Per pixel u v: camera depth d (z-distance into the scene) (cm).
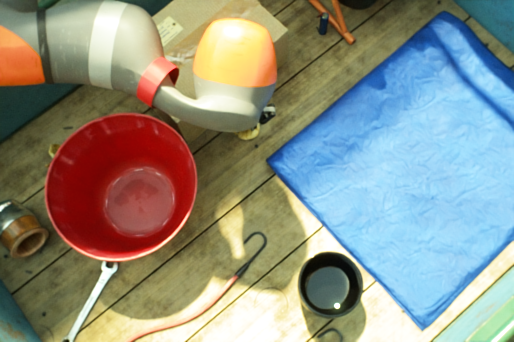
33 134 119.5
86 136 105.1
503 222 108.0
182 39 110.2
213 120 81.2
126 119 104.8
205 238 110.5
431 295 104.3
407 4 125.2
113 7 79.8
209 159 115.8
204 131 117.8
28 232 104.2
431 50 118.2
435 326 103.1
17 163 117.6
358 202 110.7
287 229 110.3
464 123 115.1
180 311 106.2
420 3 125.1
